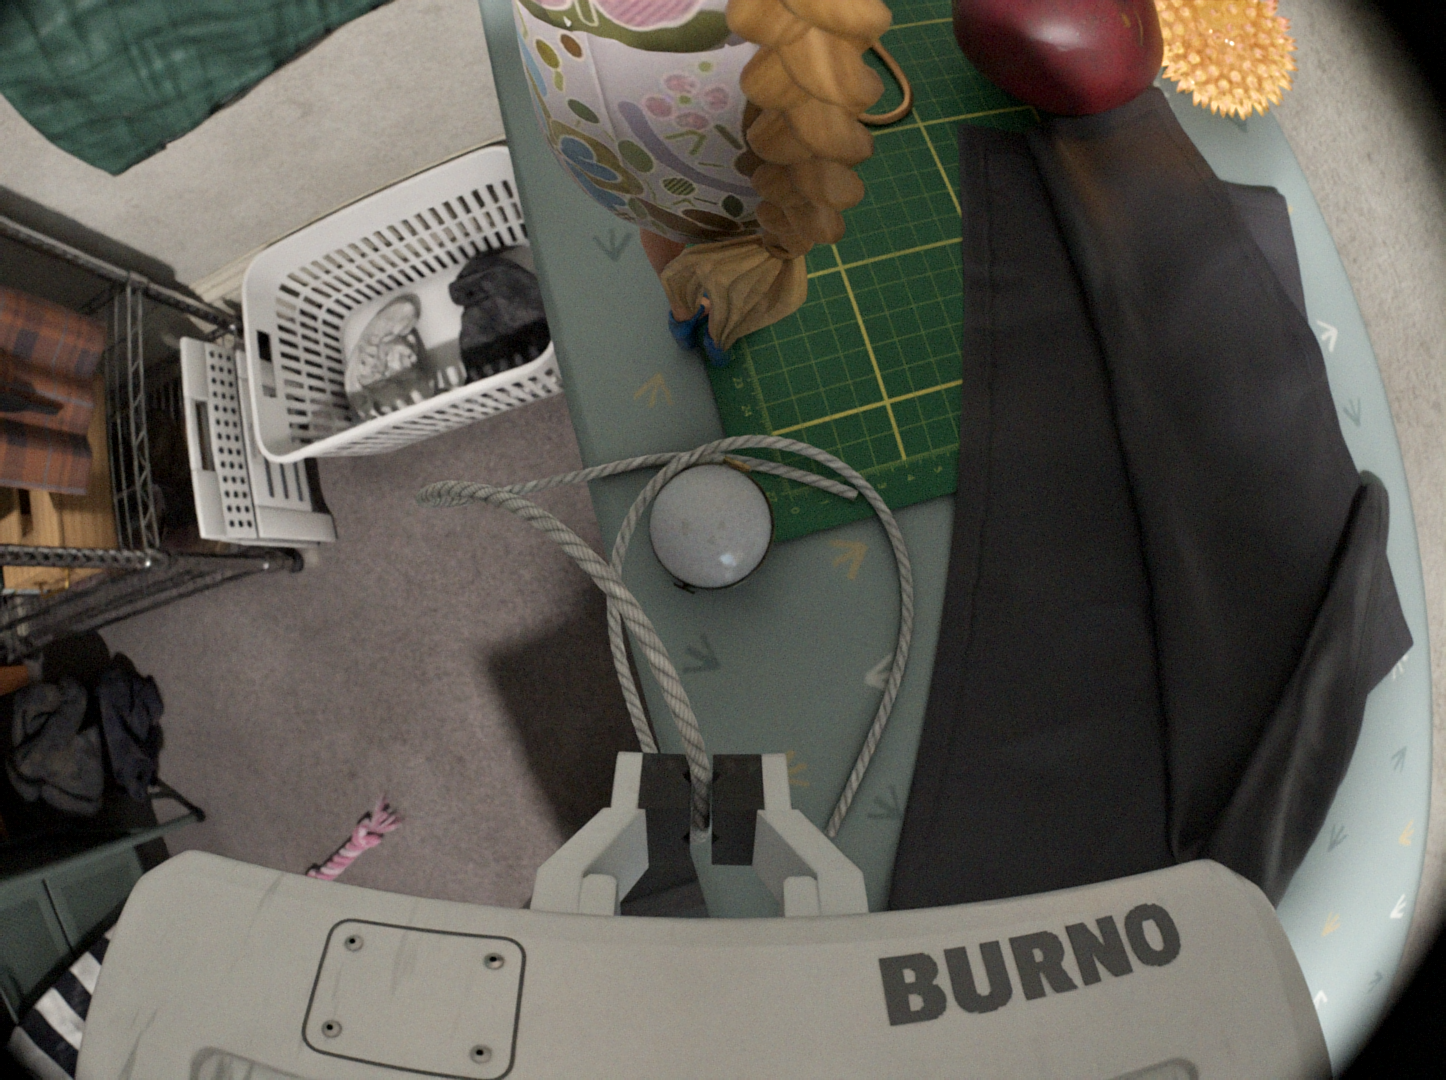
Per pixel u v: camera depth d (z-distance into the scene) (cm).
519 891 113.5
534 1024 8.9
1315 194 26.6
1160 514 23.5
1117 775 24.2
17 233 63.9
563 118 12.7
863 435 26.0
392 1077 7.8
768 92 7.6
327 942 9.7
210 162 78.5
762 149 9.1
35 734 102.4
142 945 8.8
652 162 12.7
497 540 117.2
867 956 9.9
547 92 12.1
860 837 25.4
